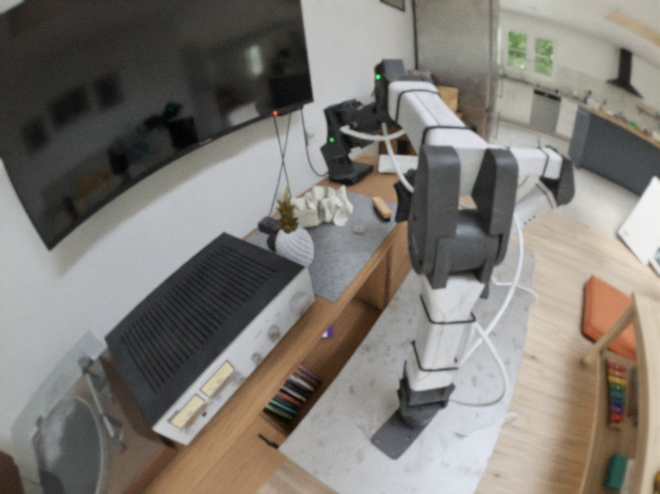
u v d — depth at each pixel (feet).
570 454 1.840
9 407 0.804
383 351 1.873
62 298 1.413
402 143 4.284
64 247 1.361
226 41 1.626
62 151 0.965
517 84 11.172
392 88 0.954
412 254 0.871
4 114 0.448
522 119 12.452
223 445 1.281
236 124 2.147
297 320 1.955
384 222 2.740
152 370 1.264
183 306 1.626
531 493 1.690
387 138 1.316
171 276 1.871
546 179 1.617
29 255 1.071
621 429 1.422
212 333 1.451
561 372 2.717
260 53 1.965
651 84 4.736
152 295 1.732
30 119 0.651
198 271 1.879
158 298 1.703
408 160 3.654
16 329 0.991
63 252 1.361
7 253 0.874
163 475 1.081
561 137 11.474
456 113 5.528
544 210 1.672
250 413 1.444
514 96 11.837
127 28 0.909
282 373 1.645
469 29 4.023
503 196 0.635
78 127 1.002
